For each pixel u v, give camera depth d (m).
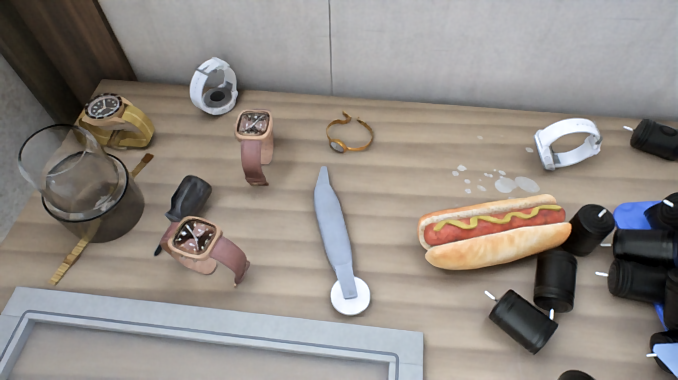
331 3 0.501
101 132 0.559
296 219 0.490
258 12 0.522
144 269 0.459
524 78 0.555
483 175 0.521
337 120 0.565
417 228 0.448
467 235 0.429
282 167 0.531
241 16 0.530
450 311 0.430
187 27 0.552
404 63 0.558
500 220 0.429
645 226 0.475
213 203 0.504
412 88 0.591
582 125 0.476
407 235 0.477
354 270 0.455
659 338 0.387
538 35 0.504
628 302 0.433
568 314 0.427
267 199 0.506
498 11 0.485
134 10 0.541
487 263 0.429
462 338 0.415
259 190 0.513
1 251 0.472
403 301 0.436
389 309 0.432
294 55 0.568
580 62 0.526
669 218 0.403
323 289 0.444
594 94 0.563
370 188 0.513
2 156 0.559
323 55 0.563
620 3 0.462
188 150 0.548
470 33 0.512
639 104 0.568
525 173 0.522
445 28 0.510
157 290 0.446
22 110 0.584
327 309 0.432
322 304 0.435
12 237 0.482
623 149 0.541
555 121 0.568
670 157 0.517
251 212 0.496
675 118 0.580
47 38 0.577
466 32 0.511
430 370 0.399
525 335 0.388
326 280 0.449
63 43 0.581
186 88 0.611
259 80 0.611
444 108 0.583
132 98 0.601
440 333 0.418
